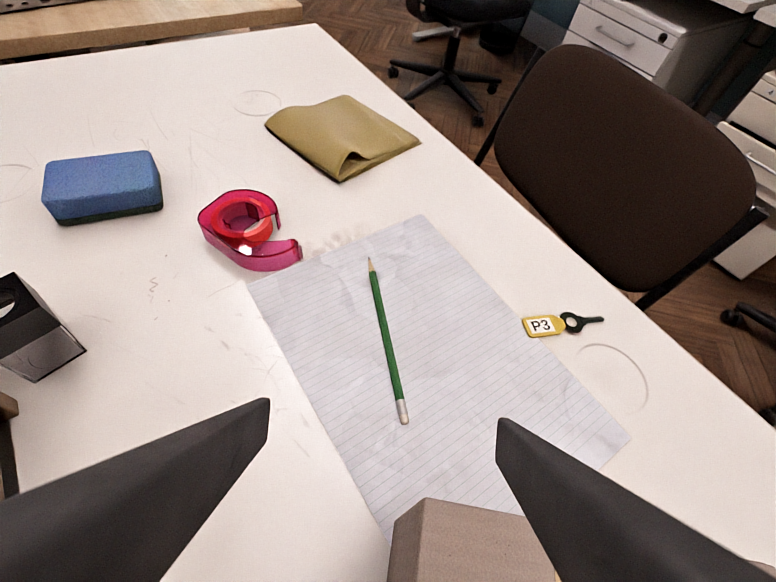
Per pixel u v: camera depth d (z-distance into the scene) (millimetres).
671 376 367
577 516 70
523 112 700
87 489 54
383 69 2168
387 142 521
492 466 300
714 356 1283
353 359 339
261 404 116
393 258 412
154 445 73
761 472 323
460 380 339
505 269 422
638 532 56
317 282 382
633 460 317
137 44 2017
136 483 59
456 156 533
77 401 294
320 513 270
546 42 2547
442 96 2069
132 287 356
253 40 659
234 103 545
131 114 504
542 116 671
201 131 500
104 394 299
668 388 360
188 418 296
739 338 1341
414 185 487
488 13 1576
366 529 267
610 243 604
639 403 347
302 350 338
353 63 653
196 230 404
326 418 307
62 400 293
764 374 1265
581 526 69
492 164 1764
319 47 672
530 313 391
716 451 329
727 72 1597
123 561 56
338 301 372
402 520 232
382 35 2422
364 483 283
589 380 355
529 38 2633
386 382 330
